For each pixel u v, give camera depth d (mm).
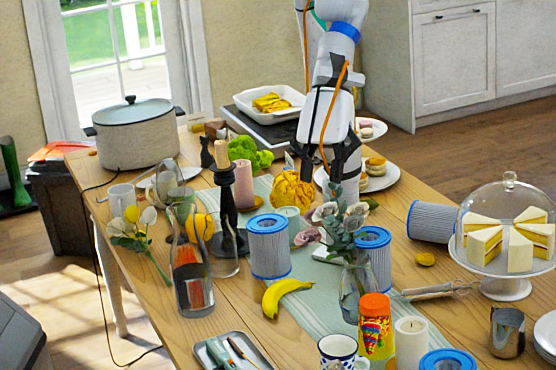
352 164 2062
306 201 2360
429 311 1912
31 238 4117
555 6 5073
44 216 3829
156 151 2818
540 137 4749
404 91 4915
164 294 2084
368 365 1661
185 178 2731
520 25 5010
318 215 1768
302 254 2212
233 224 2245
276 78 5149
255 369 1763
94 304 3496
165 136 2826
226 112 3124
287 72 5165
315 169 2718
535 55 5137
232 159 2618
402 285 2027
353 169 2070
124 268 2225
